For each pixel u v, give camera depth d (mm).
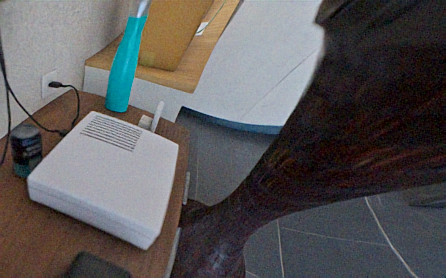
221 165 1282
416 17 278
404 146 352
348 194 433
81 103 600
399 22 283
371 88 323
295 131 408
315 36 1188
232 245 691
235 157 1343
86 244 375
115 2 646
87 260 297
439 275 911
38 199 397
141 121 535
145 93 636
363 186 411
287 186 453
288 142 423
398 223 1038
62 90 627
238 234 648
